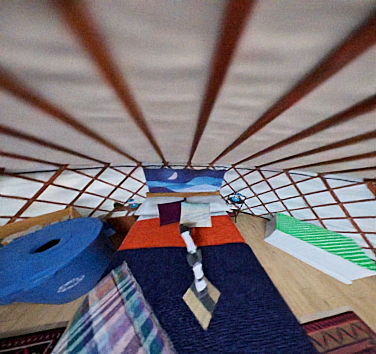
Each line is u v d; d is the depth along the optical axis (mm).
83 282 887
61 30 165
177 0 140
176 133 568
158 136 612
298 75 244
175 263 863
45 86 255
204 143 736
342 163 878
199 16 155
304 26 166
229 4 131
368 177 1132
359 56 179
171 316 597
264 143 659
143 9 147
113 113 371
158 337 528
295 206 1729
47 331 776
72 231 930
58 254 741
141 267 824
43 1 137
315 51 197
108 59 189
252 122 449
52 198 1247
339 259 1111
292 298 1014
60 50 188
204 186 1848
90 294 670
